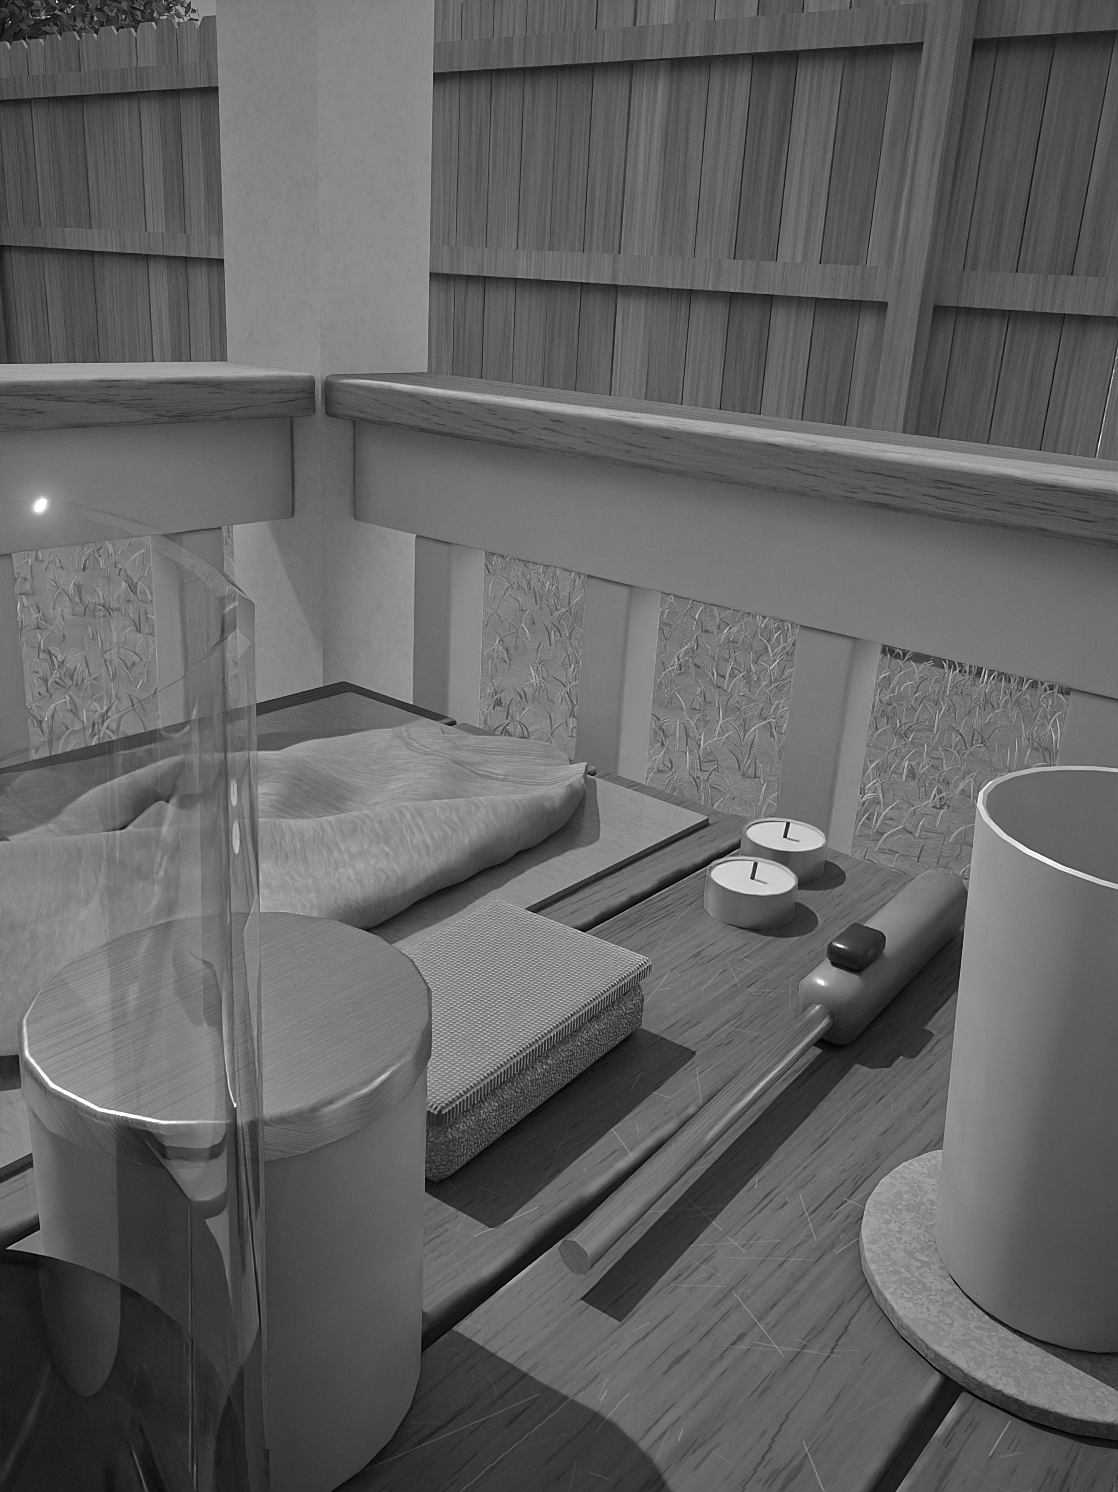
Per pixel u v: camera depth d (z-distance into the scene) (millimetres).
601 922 523
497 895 523
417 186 778
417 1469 274
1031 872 276
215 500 754
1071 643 540
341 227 742
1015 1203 301
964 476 528
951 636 573
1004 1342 310
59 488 676
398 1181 256
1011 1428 293
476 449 727
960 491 530
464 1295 323
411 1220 266
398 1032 254
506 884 533
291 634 833
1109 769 329
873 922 474
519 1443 282
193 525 747
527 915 453
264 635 852
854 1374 305
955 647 573
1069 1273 299
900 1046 440
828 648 617
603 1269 333
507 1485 272
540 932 442
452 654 788
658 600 709
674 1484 275
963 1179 316
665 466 620
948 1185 325
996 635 560
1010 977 287
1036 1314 307
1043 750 2869
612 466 670
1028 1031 286
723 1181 369
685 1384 300
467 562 777
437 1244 338
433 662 795
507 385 756
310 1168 235
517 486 714
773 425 626
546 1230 347
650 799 629
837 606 606
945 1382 308
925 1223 348
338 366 767
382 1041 250
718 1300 325
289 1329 245
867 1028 450
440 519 758
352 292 761
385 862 506
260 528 828
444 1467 275
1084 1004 274
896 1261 334
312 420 772
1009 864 282
